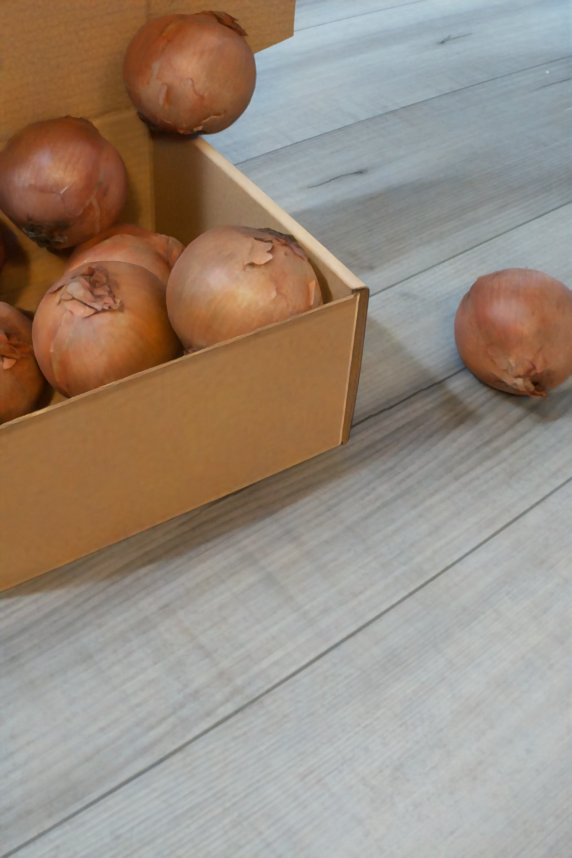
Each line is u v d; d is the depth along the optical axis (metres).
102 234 0.531
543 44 0.943
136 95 0.515
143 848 0.362
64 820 0.368
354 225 0.677
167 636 0.435
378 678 0.425
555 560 0.476
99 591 0.450
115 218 0.530
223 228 0.453
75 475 0.423
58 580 0.453
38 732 0.396
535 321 0.506
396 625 0.445
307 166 0.732
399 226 0.679
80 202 0.501
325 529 0.484
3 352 0.468
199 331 0.442
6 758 0.386
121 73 0.549
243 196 0.512
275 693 0.417
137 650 0.429
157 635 0.435
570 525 0.493
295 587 0.458
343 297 0.460
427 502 0.500
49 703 0.406
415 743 0.402
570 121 0.819
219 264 0.436
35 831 0.364
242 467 0.487
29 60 0.510
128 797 0.378
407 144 0.766
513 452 0.528
